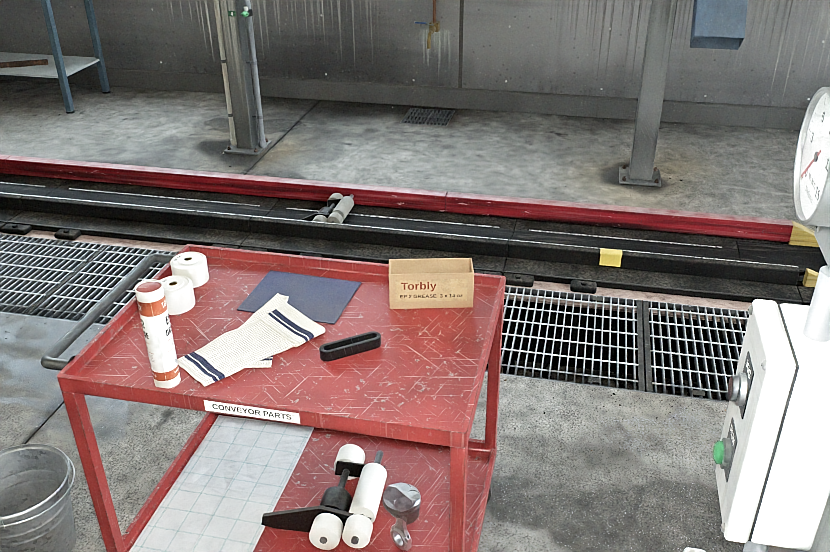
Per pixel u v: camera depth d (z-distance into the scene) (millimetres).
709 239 3783
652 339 3146
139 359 1779
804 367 642
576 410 2767
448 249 3684
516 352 3743
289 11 5496
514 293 3493
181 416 2753
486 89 5469
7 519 2026
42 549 2145
